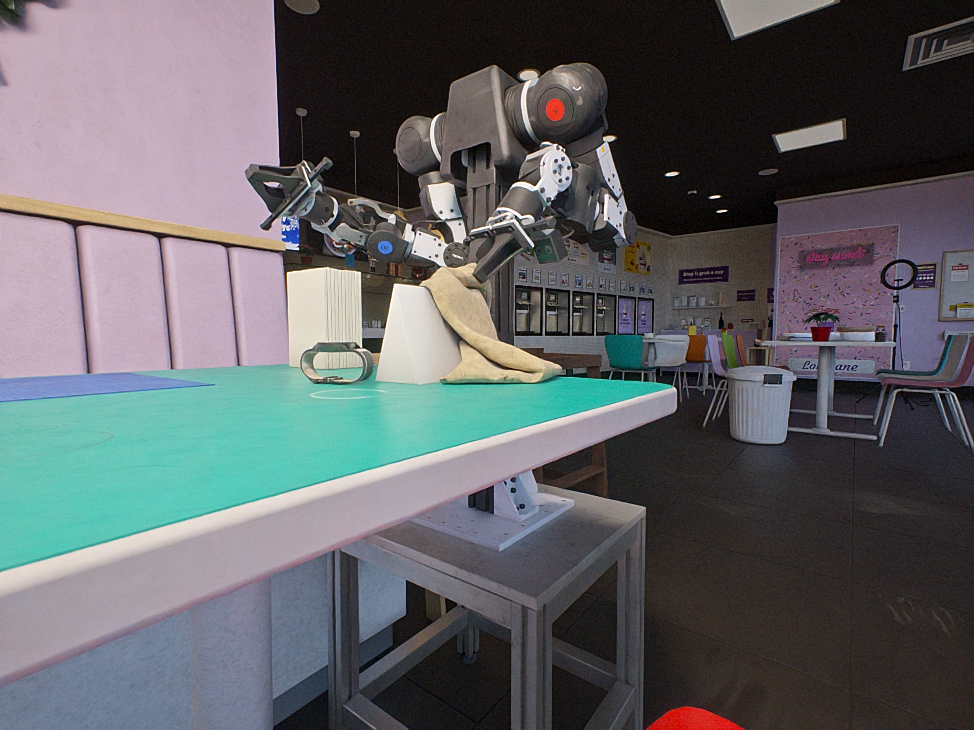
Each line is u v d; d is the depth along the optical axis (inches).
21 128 42.38
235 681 18.09
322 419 12.02
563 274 294.41
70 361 41.92
